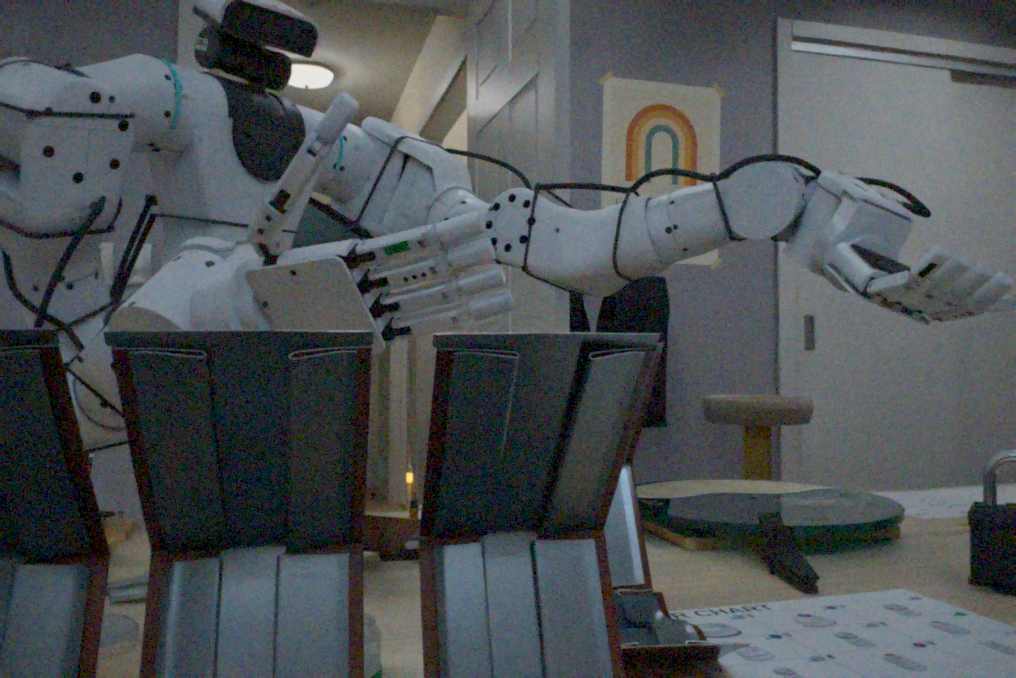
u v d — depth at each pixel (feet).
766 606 1.733
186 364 0.851
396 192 3.774
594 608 1.104
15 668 0.931
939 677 1.334
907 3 10.255
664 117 9.375
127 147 2.805
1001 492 3.183
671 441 9.274
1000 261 10.688
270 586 1.038
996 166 10.723
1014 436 10.658
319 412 0.921
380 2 8.750
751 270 9.591
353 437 0.965
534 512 1.123
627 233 3.138
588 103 9.155
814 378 9.803
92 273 2.967
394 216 3.773
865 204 2.650
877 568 2.052
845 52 10.024
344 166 3.672
